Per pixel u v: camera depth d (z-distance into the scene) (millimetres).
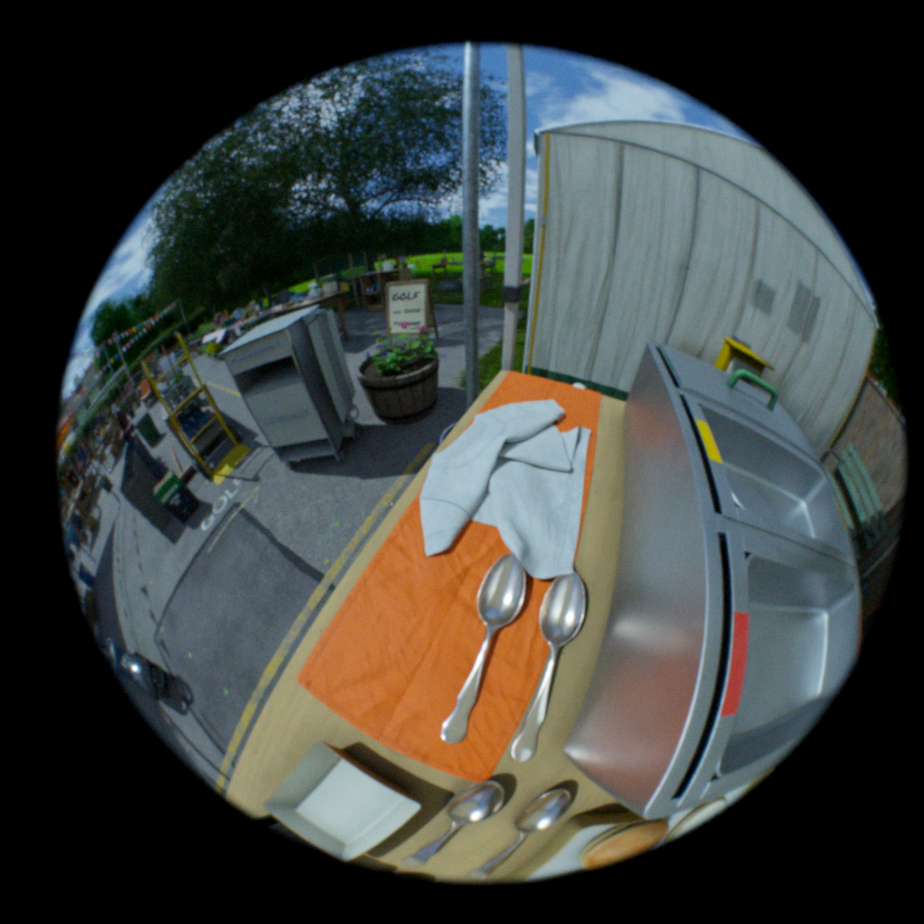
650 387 304
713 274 863
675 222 761
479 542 291
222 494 1219
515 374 570
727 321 1012
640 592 170
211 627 629
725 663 69
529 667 194
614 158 597
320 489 1295
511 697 173
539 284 1438
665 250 938
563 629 217
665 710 66
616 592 219
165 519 935
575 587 236
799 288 442
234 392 2299
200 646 524
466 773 113
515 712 162
